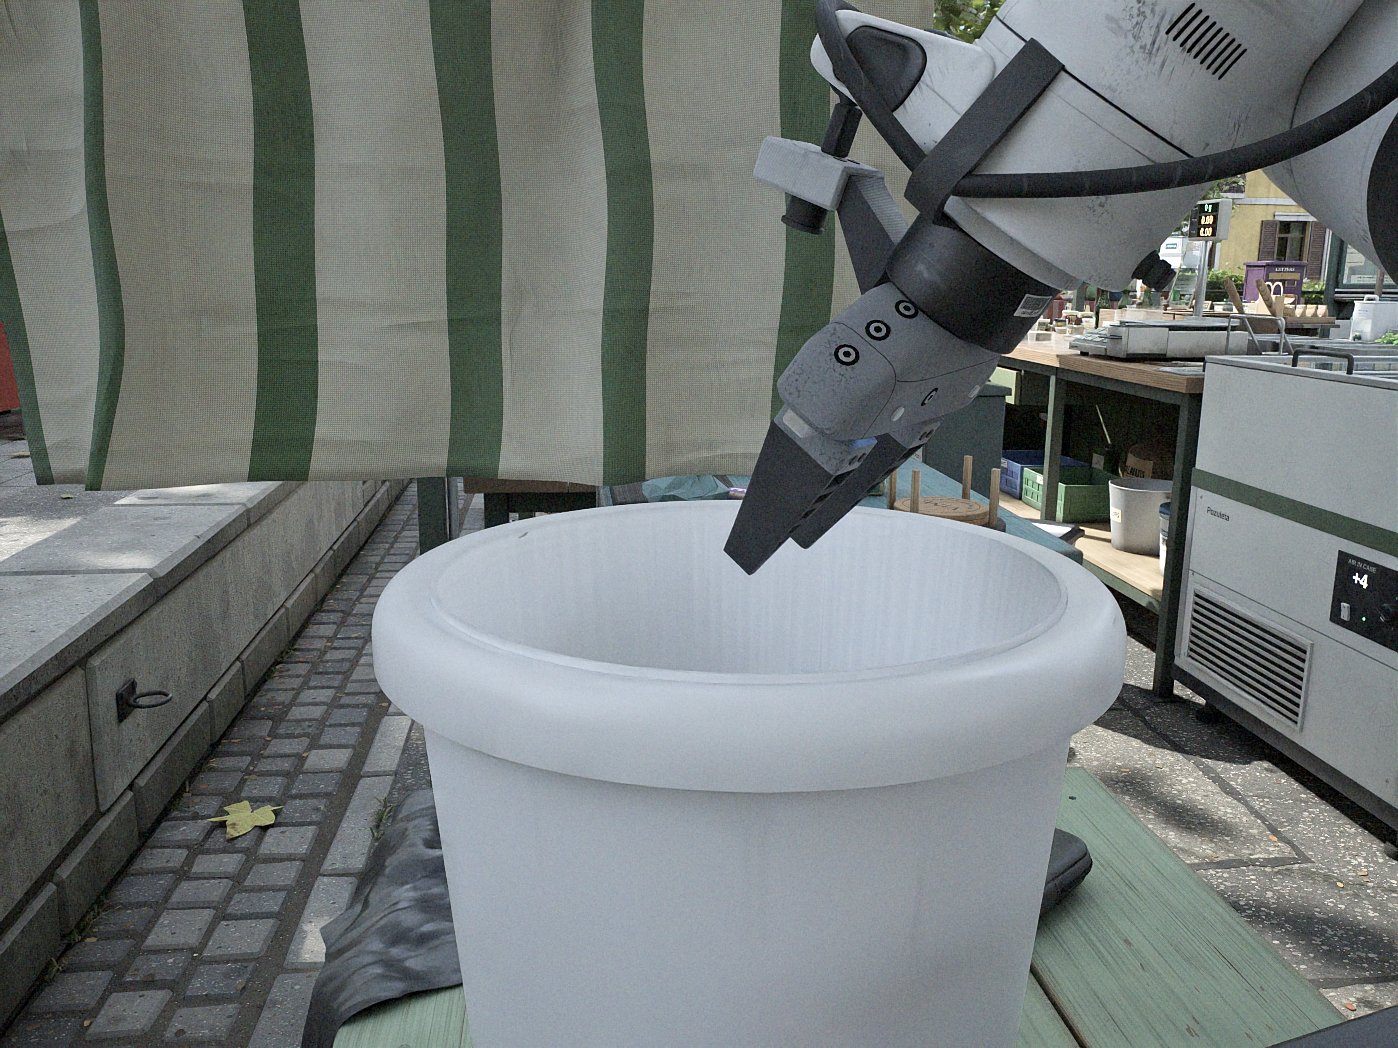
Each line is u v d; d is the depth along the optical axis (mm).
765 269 703
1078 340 3575
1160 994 734
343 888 2094
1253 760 2685
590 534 594
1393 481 2159
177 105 657
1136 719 2924
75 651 1947
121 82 634
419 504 1761
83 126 644
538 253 714
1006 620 531
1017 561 523
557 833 389
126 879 2119
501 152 696
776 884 375
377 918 801
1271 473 2535
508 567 555
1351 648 2282
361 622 3659
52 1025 1711
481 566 534
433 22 659
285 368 703
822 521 479
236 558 2909
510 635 557
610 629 607
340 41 664
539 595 574
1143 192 344
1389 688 2178
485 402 723
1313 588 2397
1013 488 4339
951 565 567
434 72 667
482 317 712
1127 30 326
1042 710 374
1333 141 339
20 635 1918
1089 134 335
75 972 1849
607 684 358
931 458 1715
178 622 2475
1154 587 3114
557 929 402
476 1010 466
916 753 352
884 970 394
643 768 350
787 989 388
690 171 695
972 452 1721
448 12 658
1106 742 2779
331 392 709
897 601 594
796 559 618
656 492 1089
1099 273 361
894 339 374
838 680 366
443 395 719
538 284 717
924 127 365
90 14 621
